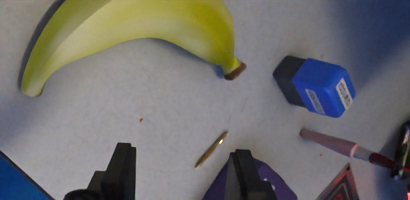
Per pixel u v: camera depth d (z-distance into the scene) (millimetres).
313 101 470
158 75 404
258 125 509
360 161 673
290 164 575
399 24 584
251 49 455
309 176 611
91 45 316
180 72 416
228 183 166
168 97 420
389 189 768
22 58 330
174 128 440
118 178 138
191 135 457
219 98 458
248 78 469
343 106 458
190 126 451
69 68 354
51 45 311
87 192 135
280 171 569
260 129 513
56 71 349
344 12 512
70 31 306
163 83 411
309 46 502
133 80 391
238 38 439
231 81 457
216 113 464
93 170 406
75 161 392
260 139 521
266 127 518
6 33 317
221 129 478
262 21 448
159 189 463
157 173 452
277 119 523
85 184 408
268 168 476
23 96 342
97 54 362
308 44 500
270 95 499
